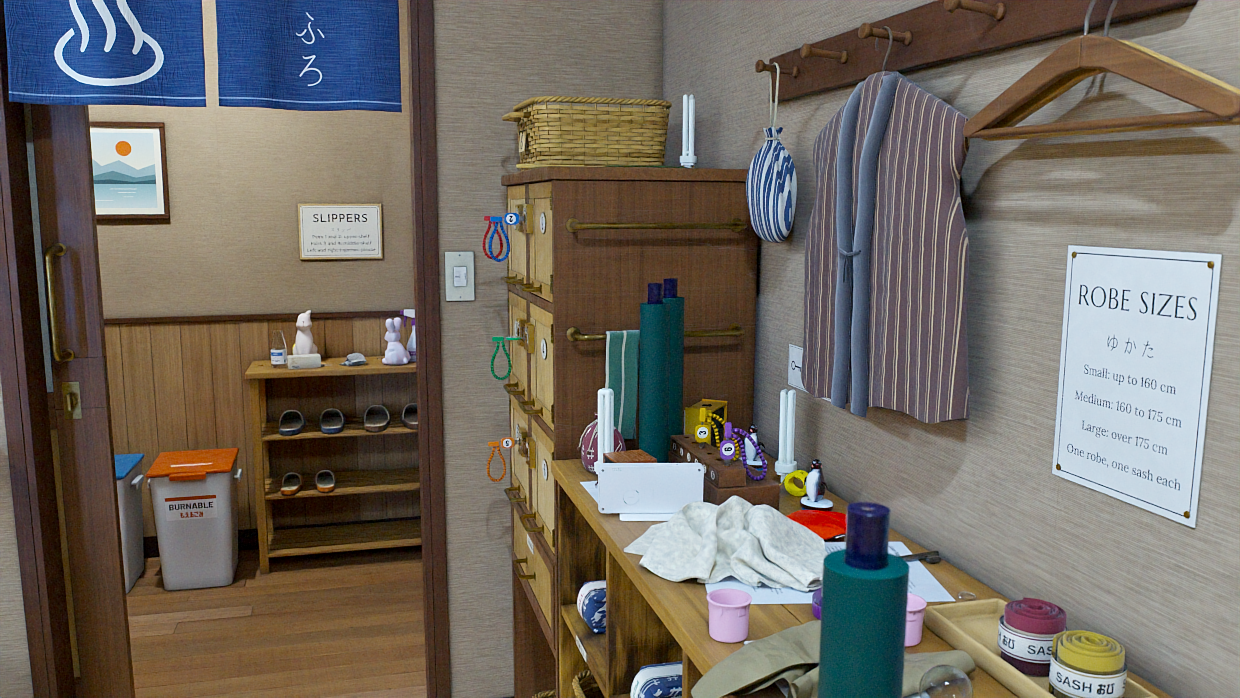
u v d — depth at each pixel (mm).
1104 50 906
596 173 1752
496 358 2407
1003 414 1182
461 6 2261
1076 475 1061
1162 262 935
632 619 1478
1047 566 1114
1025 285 1134
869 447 1500
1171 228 925
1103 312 1013
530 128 2057
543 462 1943
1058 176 1073
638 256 1802
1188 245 906
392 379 3919
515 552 2341
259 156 3668
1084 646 887
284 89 2148
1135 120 875
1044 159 1094
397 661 2923
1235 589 868
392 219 3834
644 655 1493
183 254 3646
